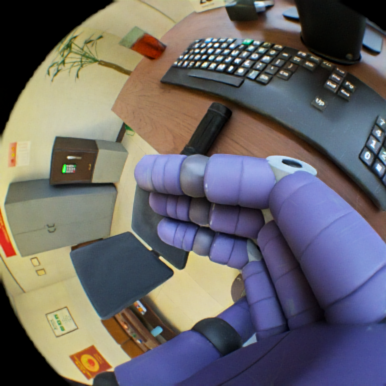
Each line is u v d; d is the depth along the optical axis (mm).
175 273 1325
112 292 388
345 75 89
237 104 167
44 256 1003
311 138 128
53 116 488
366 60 62
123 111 296
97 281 389
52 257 1201
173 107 214
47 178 803
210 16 149
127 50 640
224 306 1132
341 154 117
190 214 60
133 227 787
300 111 128
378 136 89
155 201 59
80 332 1038
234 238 69
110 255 548
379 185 100
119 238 678
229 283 1081
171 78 196
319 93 113
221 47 145
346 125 108
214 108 151
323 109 114
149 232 700
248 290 56
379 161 94
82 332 1078
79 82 509
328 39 56
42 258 954
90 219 1448
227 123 179
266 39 127
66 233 1132
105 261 503
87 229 1467
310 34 67
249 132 168
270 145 160
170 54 212
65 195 951
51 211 815
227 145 182
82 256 439
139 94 261
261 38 130
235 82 148
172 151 221
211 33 162
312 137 128
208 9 140
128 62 796
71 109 662
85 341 963
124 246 637
